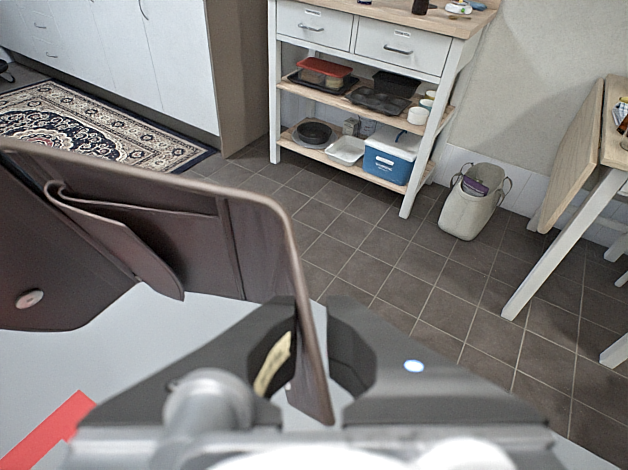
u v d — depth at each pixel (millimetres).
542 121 1671
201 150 2195
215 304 524
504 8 1510
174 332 488
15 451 377
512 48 1574
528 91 1633
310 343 126
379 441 53
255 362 108
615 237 1779
